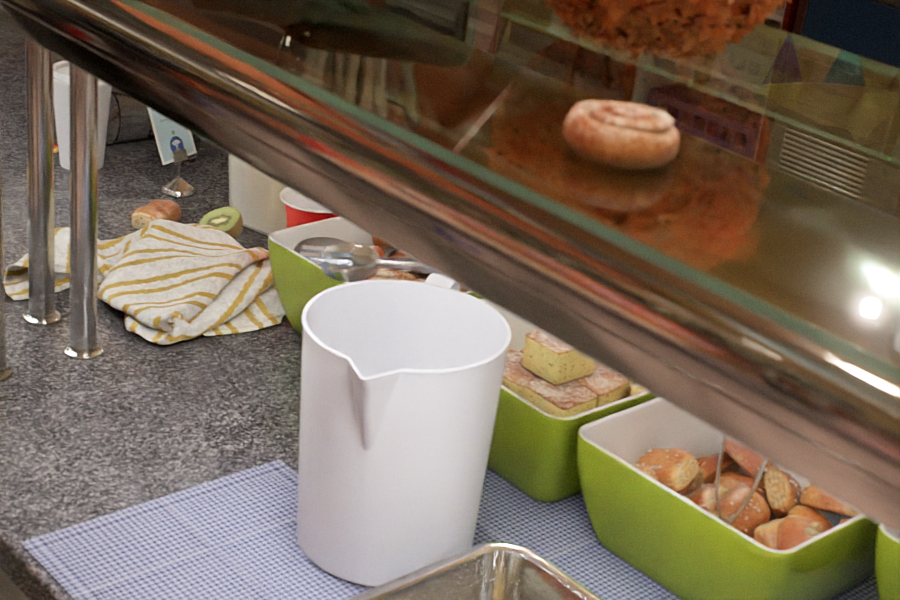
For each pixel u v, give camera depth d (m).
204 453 1.558
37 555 1.368
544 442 1.469
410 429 1.297
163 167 2.291
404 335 1.456
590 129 0.869
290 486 1.515
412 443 1.303
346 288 1.414
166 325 1.767
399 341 1.458
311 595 1.356
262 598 1.345
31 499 1.450
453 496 1.351
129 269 1.858
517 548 1.340
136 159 2.311
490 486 1.555
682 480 1.465
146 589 1.339
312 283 1.736
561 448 1.470
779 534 1.397
